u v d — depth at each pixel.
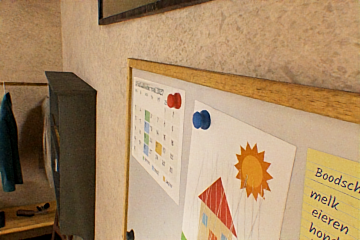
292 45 0.309
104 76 1.151
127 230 0.878
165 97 0.587
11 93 2.602
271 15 0.335
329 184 0.264
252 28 0.364
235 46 0.396
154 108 0.644
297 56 0.304
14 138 2.253
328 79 0.274
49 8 2.577
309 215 0.284
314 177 0.277
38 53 2.616
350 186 0.247
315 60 0.285
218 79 0.398
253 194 0.355
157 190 0.646
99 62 1.227
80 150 1.342
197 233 0.486
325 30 0.275
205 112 0.439
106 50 1.100
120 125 0.960
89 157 1.366
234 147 0.386
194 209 0.493
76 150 1.335
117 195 1.026
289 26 0.312
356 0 0.250
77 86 1.372
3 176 2.273
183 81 0.514
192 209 0.499
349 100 0.235
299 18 0.301
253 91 0.335
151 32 0.675
